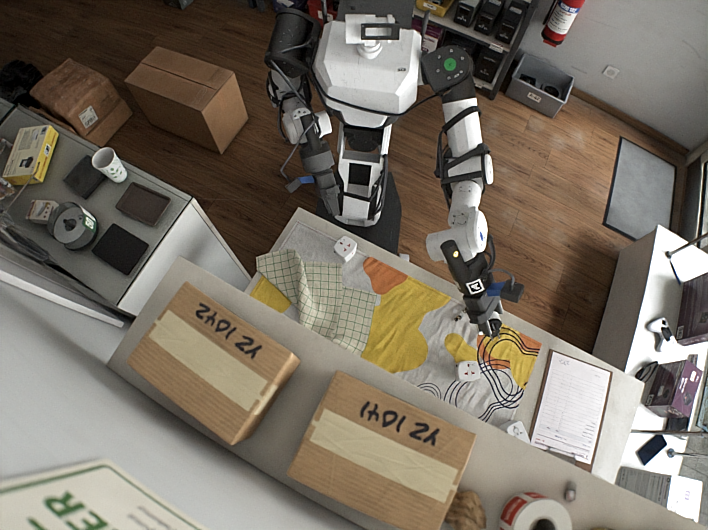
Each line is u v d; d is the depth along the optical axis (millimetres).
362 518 564
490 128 2518
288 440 604
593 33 2178
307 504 544
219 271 1640
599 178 2404
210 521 331
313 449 518
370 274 1222
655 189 2380
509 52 2204
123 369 637
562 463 589
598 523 553
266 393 526
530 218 2294
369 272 1224
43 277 953
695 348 1608
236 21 2864
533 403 1091
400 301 1194
